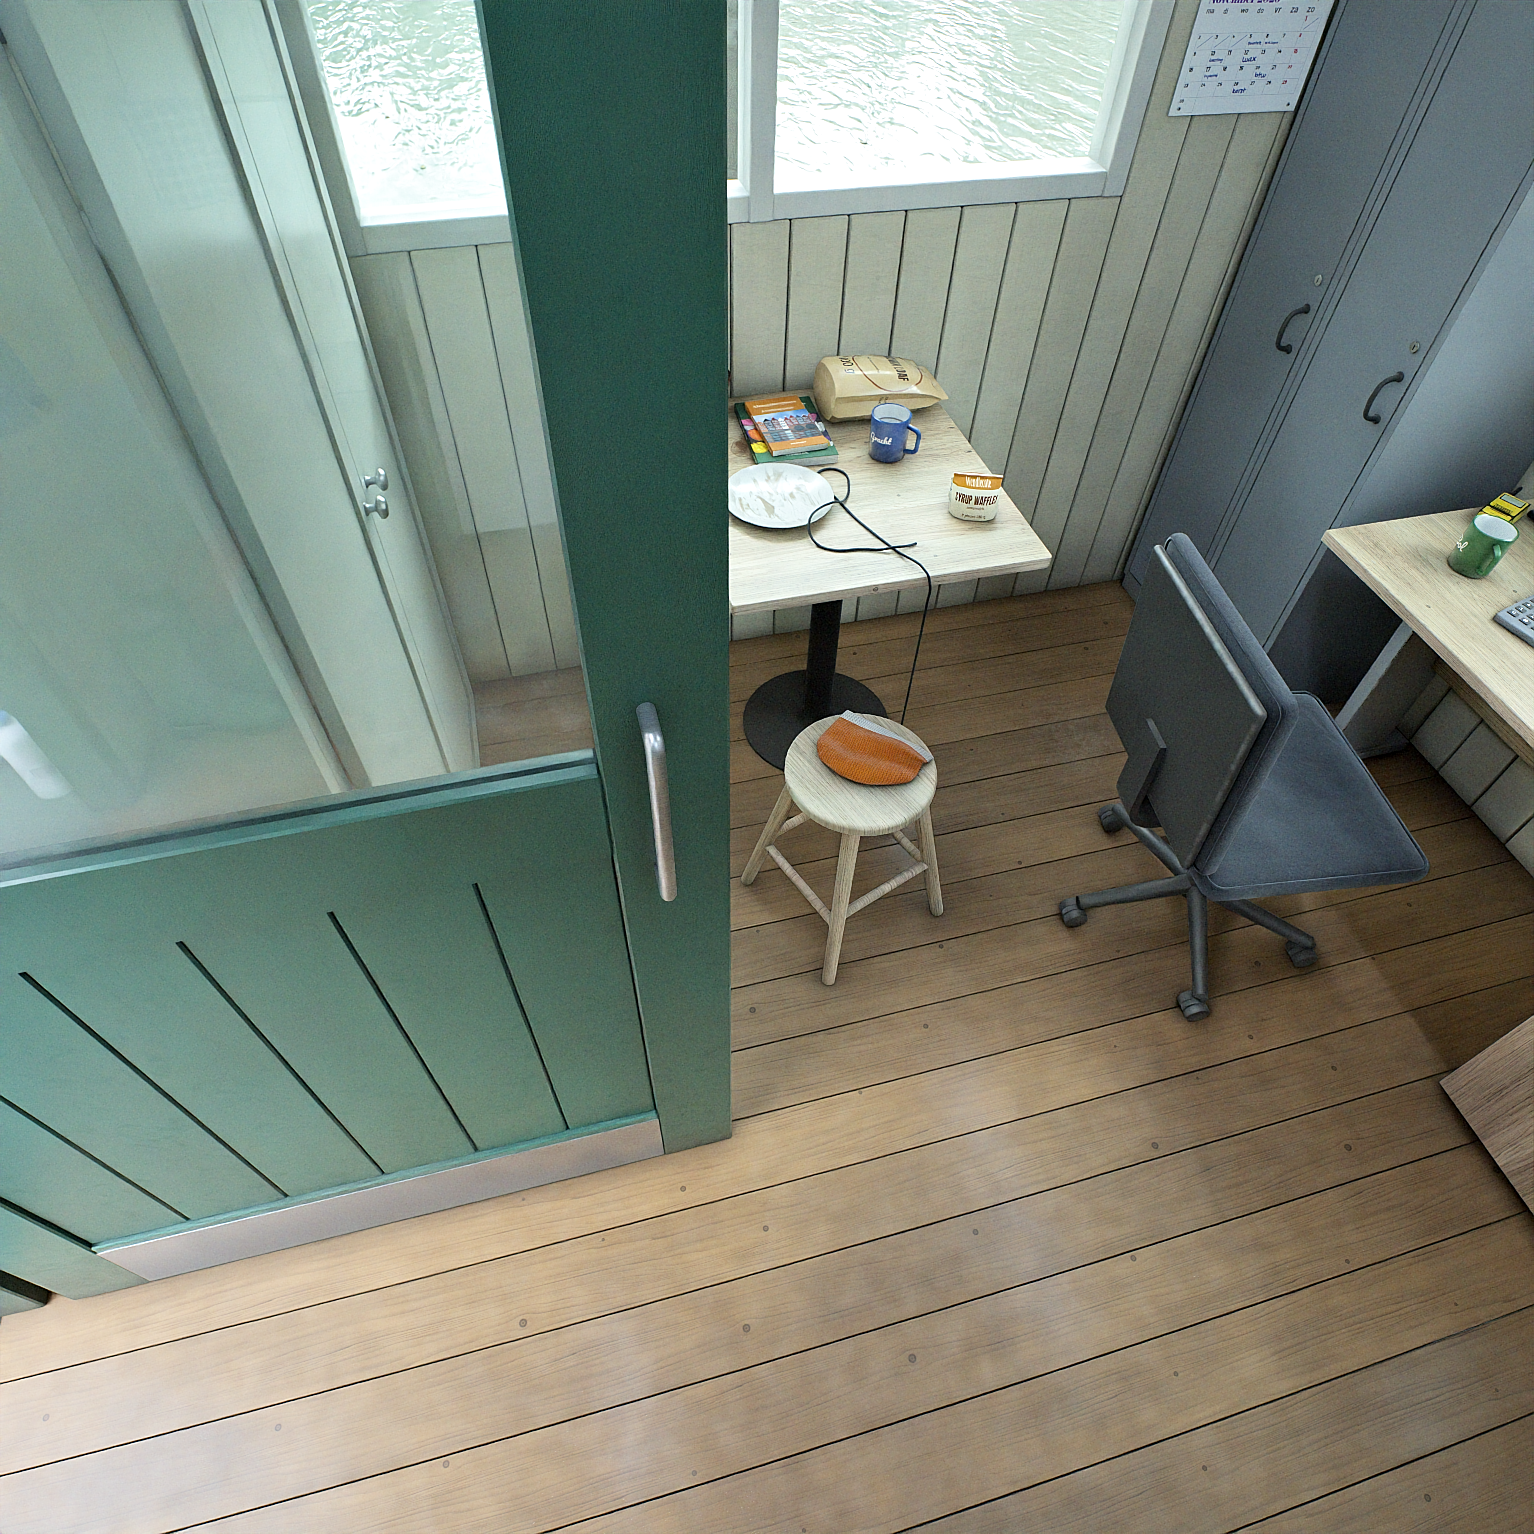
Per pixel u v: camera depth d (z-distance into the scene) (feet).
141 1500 4.702
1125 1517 4.756
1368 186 5.997
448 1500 4.746
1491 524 5.838
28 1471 4.760
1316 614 7.460
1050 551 9.053
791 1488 4.813
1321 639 7.734
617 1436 4.940
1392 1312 5.377
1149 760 5.539
